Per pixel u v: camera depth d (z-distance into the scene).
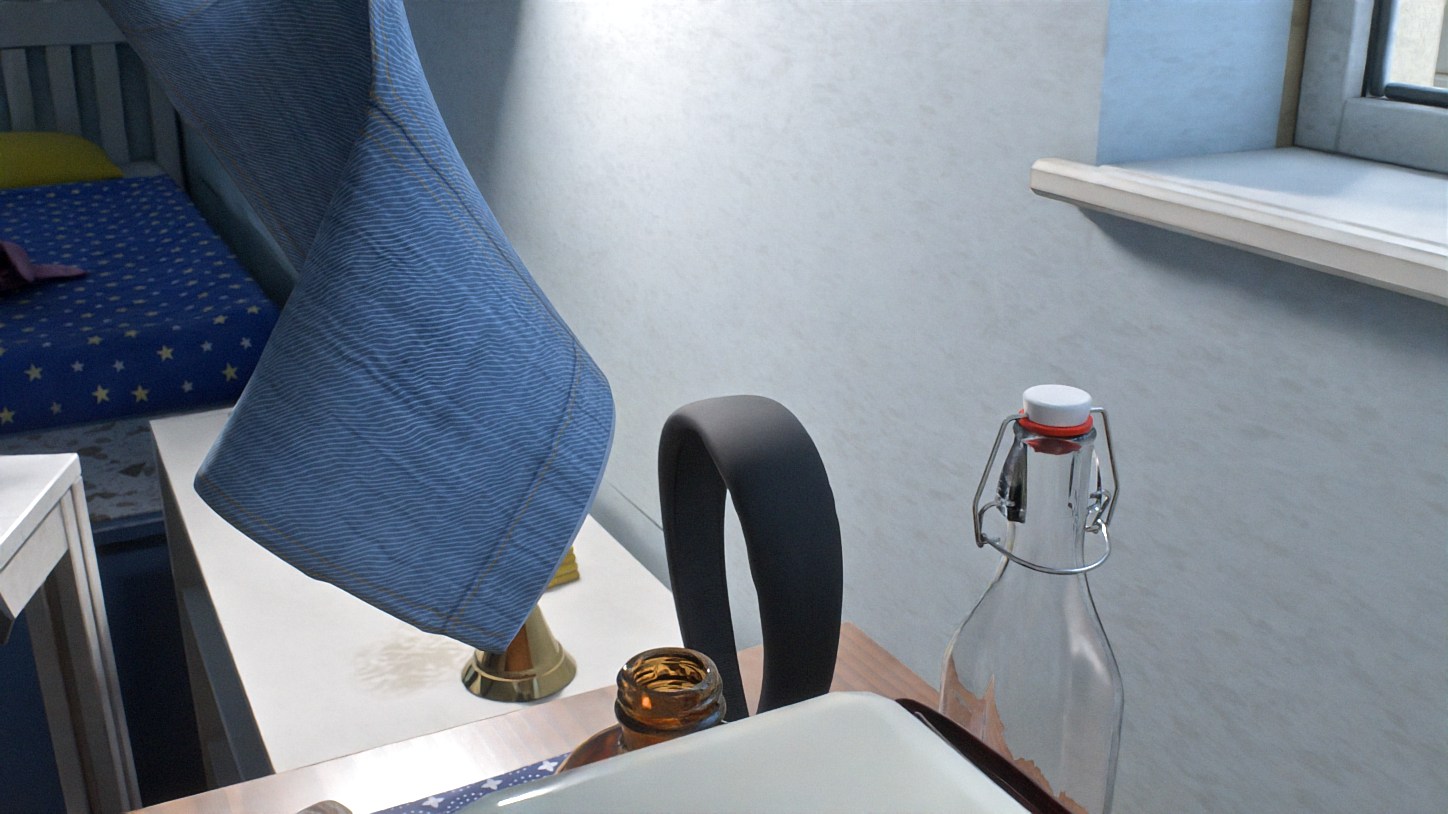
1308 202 0.513
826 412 0.829
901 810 0.216
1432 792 0.484
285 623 0.998
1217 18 0.598
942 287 0.703
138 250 2.484
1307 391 0.507
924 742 0.236
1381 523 0.487
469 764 0.596
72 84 3.479
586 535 1.144
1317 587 0.517
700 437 0.542
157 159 3.624
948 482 0.726
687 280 0.973
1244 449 0.540
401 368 0.444
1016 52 0.623
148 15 0.432
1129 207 0.550
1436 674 0.475
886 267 0.746
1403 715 0.490
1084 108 0.589
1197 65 0.600
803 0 0.777
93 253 2.466
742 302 0.904
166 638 1.611
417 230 0.449
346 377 0.441
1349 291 0.484
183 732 1.657
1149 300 0.573
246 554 1.107
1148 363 0.580
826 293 0.807
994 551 0.699
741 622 0.984
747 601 0.970
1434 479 0.464
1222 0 0.596
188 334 1.968
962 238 0.682
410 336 0.445
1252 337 0.527
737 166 0.880
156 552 1.575
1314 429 0.507
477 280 0.459
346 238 0.446
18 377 1.851
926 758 0.230
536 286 0.494
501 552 0.459
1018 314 0.652
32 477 0.873
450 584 0.452
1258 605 0.545
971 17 0.647
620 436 1.136
